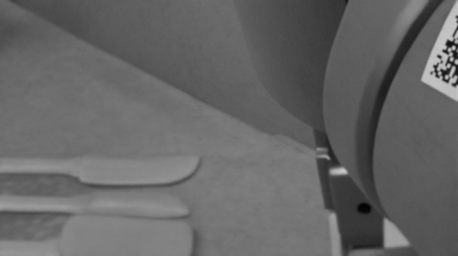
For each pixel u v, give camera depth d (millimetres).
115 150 932
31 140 940
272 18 163
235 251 799
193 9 1191
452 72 127
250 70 1147
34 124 968
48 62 1095
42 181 876
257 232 825
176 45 1226
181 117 997
